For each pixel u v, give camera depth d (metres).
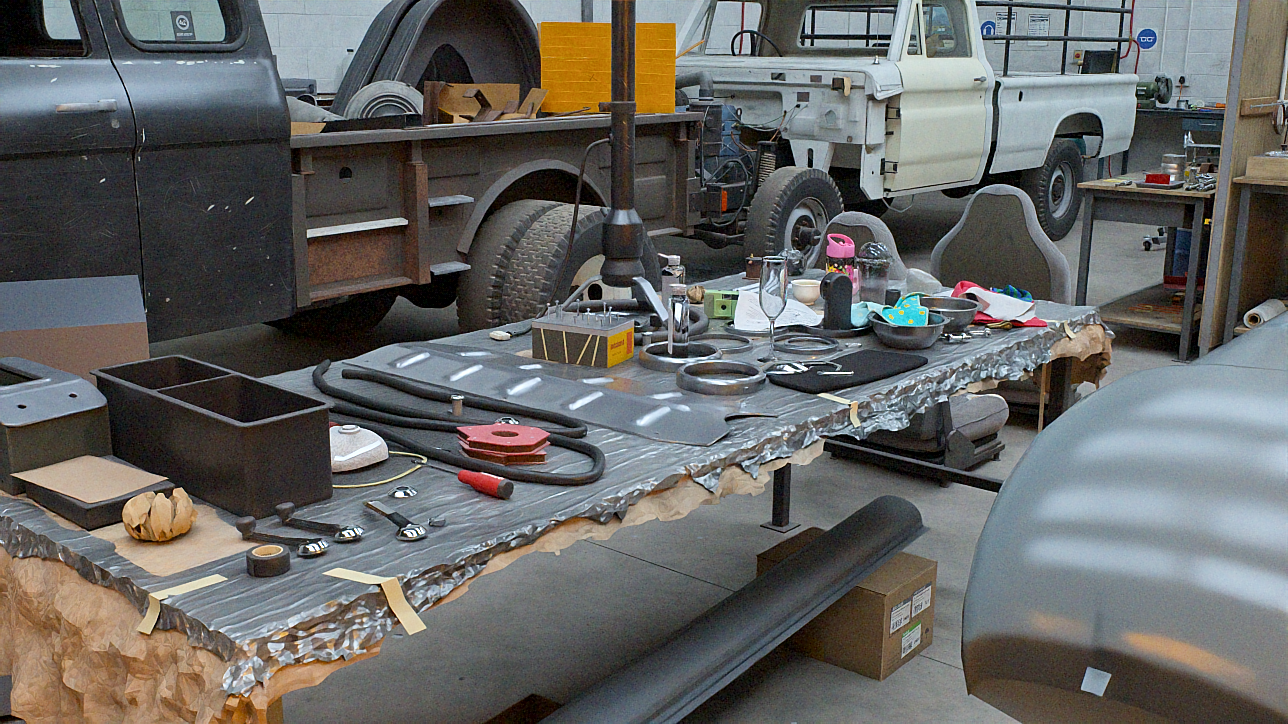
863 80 7.458
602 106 2.845
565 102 5.918
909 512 3.322
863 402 2.382
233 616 1.469
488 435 2.032
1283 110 5.992
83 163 3.557
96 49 3.613
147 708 1.509
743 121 8.261
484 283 5.168
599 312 3.049
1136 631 0.857
